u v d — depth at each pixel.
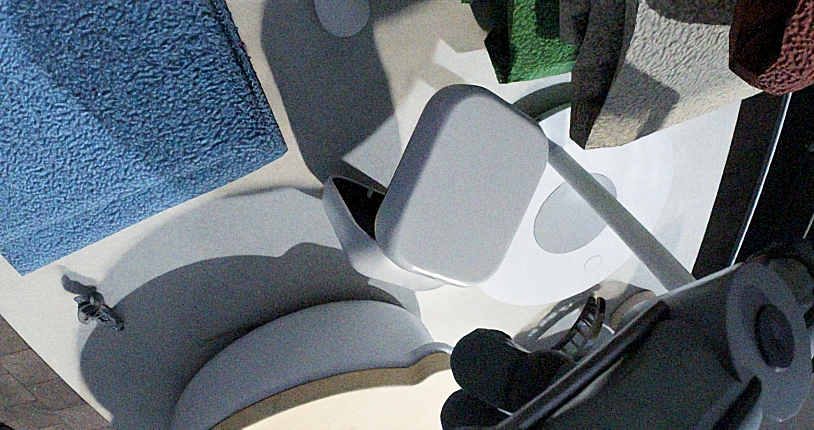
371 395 0.297
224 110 0.237
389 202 0.212
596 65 0.205
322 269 0.346
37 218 0.238
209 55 0.222
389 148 0.301
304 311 0.345
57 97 0.207
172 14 0.203
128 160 0.236
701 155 0.381
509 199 0.230
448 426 0.100
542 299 0.408
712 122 0.361
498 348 0.087
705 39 0.158
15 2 0.175
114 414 0.387
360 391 0.292
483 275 0.236
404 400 0.311
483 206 0.224
